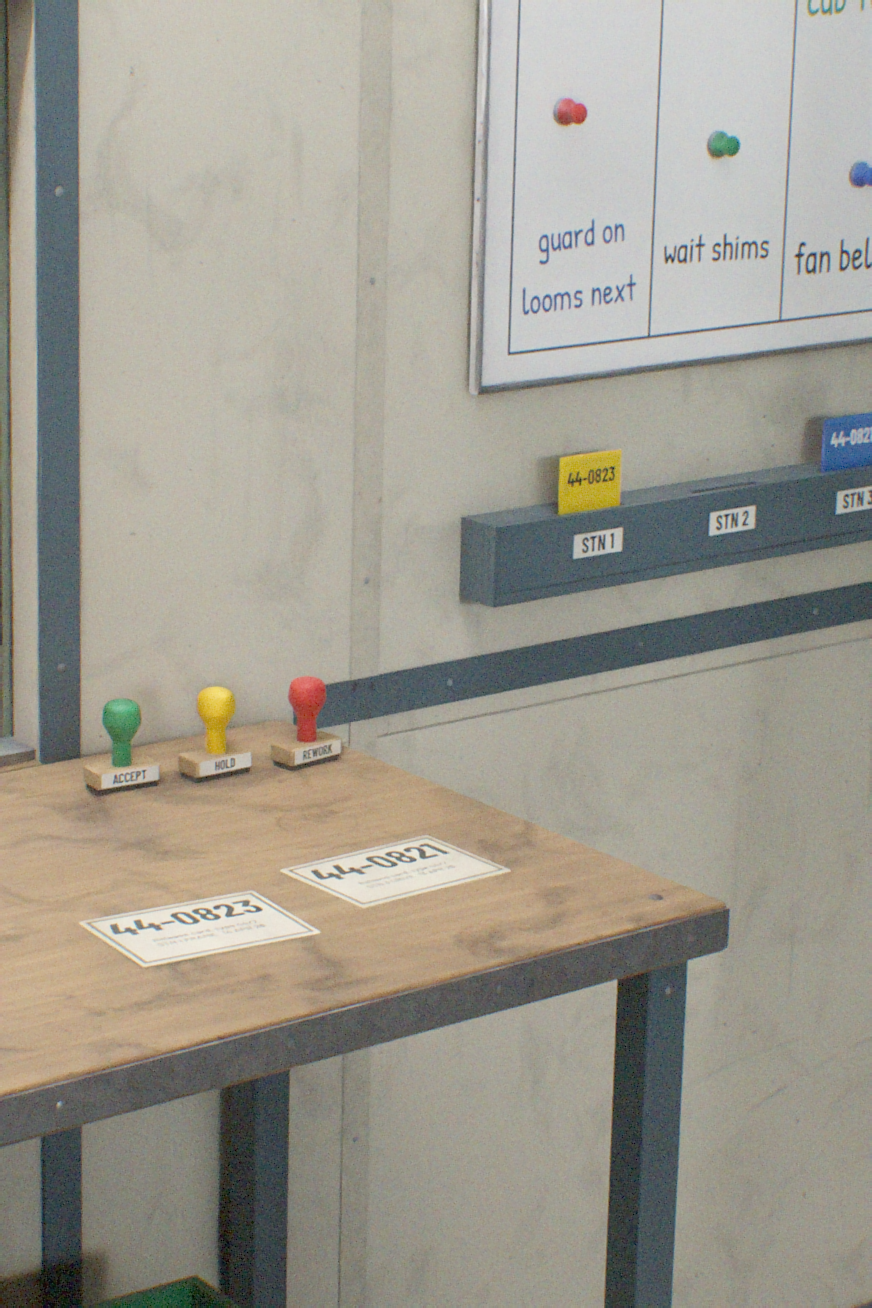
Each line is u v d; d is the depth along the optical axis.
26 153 2.773
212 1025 2.324
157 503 2.915
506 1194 3.364
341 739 2.919
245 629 3.005
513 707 3.227
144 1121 3.056
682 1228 3.537
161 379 2.890
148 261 2.855
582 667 3.268
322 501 3.028
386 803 2.808
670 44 3.144
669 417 3.270
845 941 3.598
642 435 3.253
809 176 3.294
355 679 3.094
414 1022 2.415
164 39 2.816
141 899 2.567
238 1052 2.319
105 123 2.798
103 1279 3.067
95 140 2.796
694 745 3.391
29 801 2.790
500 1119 3.336
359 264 2.993
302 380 2.984
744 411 3.332
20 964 2.428
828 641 3.479
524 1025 3.328
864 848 3.584
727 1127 3.546
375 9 2.942
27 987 2.384
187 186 2.863
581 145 3.104
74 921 2.517
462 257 3.066
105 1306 2.859
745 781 3.448
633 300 3.186
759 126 3.238
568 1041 3.371
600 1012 3.390
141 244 2.847
